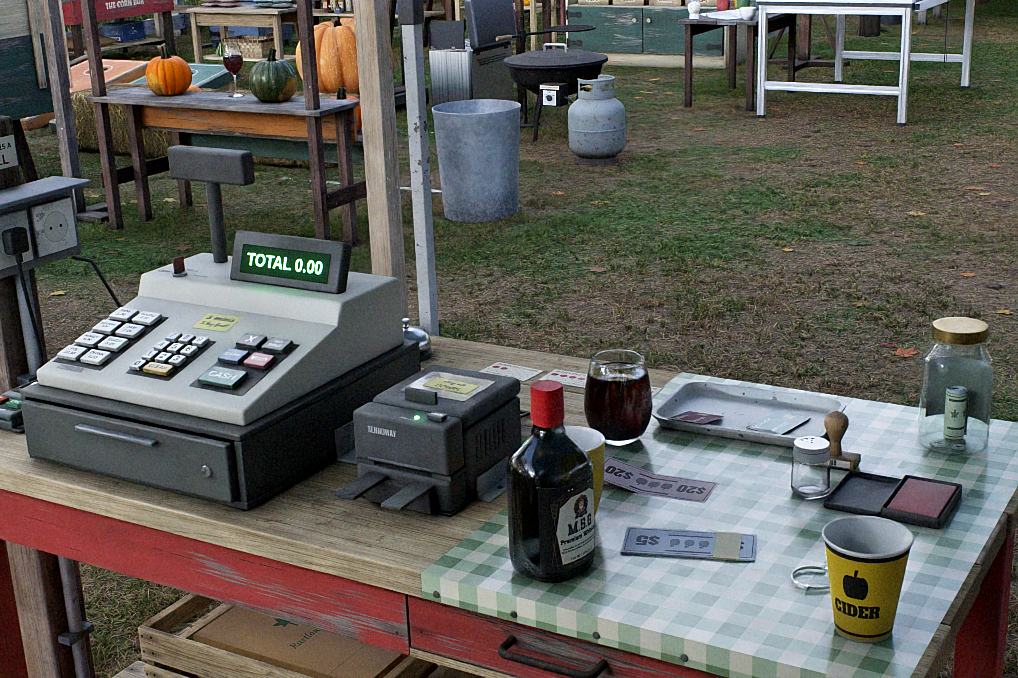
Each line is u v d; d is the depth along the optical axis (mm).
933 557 1638
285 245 2042
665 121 8719
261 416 1839
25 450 2053
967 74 9441
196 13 10835
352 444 1996
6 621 2228
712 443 1980
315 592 1824
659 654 1511
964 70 9445
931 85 9634
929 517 1703
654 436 2012
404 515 1799
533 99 9715
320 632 2303
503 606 1602
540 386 1577
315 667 2202
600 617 1537
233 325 2007
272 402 1854
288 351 1917
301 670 2207
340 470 1941
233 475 1808
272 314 2014
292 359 1898
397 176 4559
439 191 7088
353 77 9179
